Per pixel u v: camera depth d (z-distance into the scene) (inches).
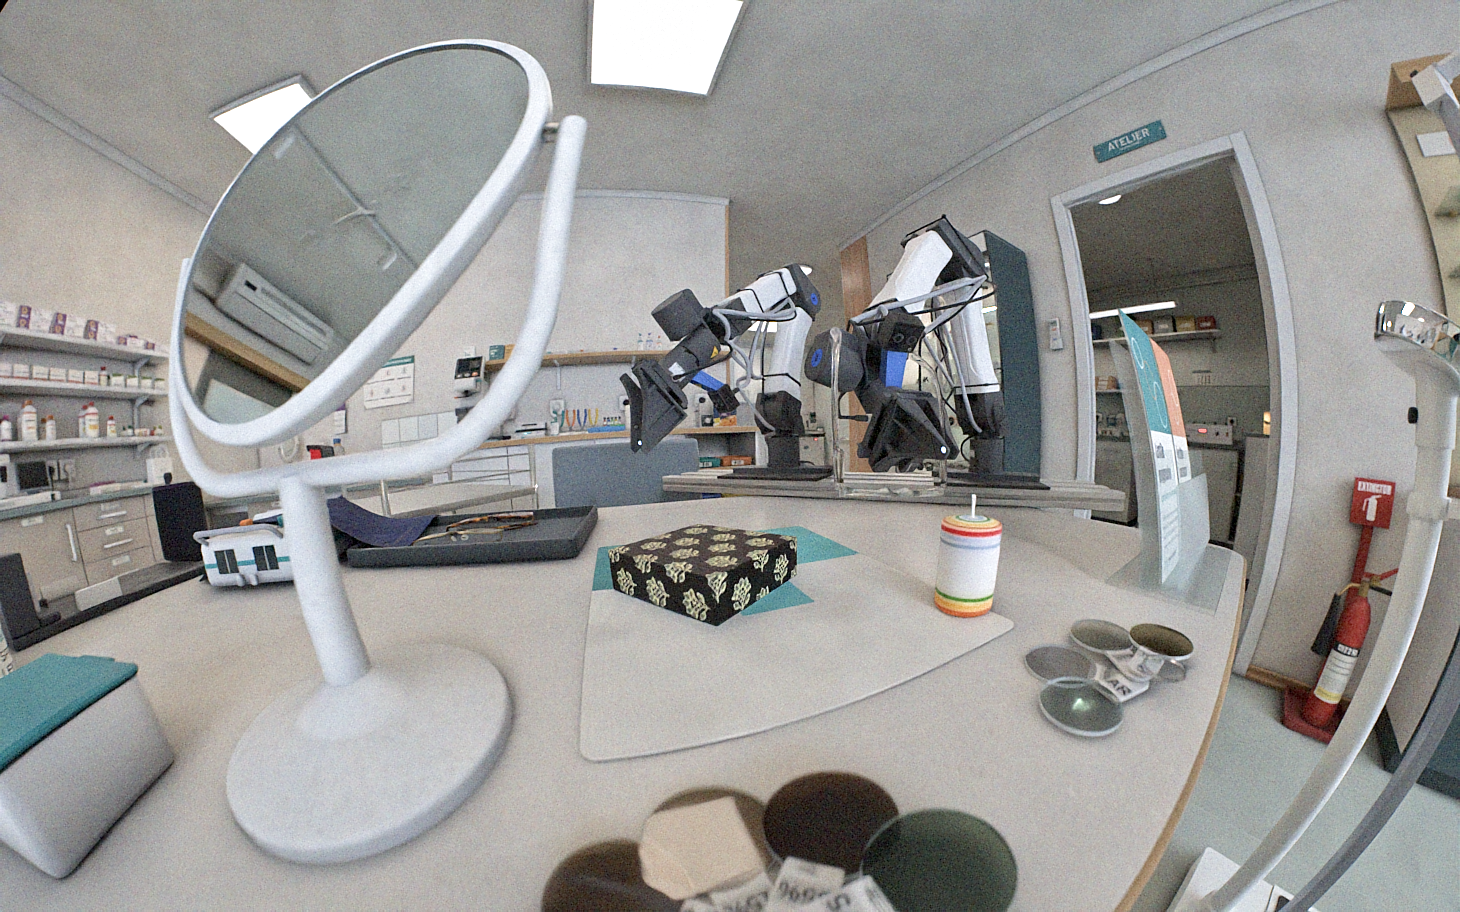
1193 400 86.15
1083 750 3.53
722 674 6.70
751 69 42.57
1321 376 14.94
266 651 4.02
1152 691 4.06
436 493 36.56
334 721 2.65
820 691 6.09
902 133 58.01
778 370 28.90
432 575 10.81
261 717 2.24
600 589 10.71
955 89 41.88
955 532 8.18
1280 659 20.00
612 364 86.99
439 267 2.77
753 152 68.49
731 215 98.78
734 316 22.00
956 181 69.07
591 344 84.28
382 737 2.96
